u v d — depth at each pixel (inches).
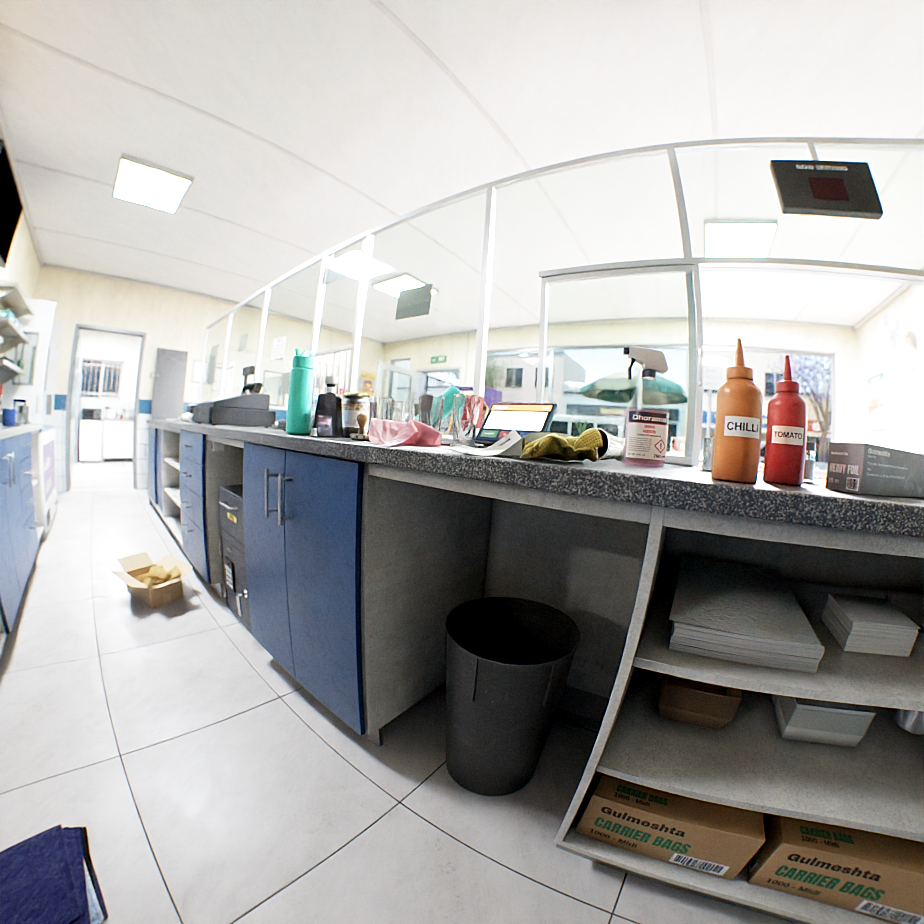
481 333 50.64
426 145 67.96
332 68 42.41
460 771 29.40
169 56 29.14
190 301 155.43
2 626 23.57
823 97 25.85
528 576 47.15
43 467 63.39
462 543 44.77
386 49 39.16
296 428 38.85
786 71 25.22
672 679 25.41
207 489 60.85
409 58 41.65
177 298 148.88
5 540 29.76
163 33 24.27
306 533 35.82
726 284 111.88
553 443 22.61
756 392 15.52
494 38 36.51
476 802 27.33
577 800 18.94
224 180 72.86
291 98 48.68
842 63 18.73
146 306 135.52
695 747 18.83
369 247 66.50
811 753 14.06
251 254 122.20
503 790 28.11
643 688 27.57
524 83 46.71
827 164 20.35
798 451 16.08
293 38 33.59
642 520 18.18
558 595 44.55
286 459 38.17
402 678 36.94
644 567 18.01
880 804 7.61
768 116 35.95
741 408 15.86
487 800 27.63
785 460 16.55
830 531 12.03
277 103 49.31
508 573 48.94
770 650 14.99
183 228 93.33
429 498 38.46
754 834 11.91
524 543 47.58
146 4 18.38
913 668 9.58
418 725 39.34
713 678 15.46
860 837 7.92
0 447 29.99
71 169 45.88
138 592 53.26
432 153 70.96
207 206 83.73
